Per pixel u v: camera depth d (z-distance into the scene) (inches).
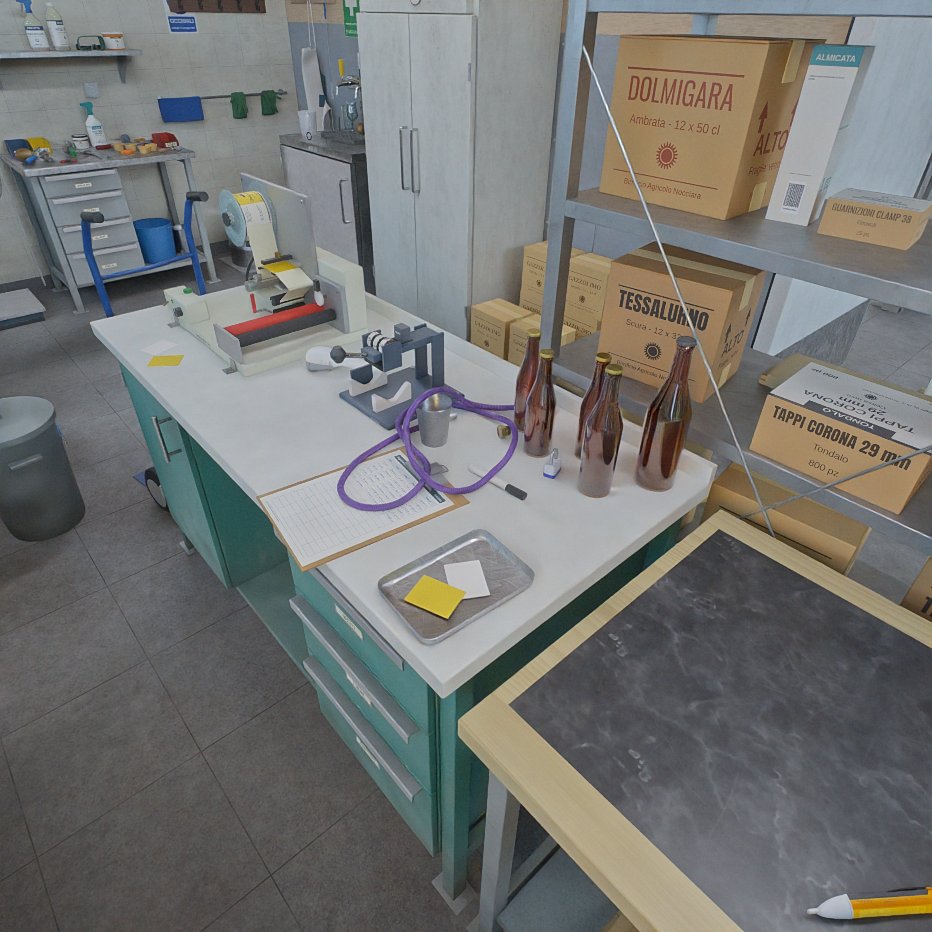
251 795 63.31
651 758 32.36
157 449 75.35
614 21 111.92
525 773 31.66
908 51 90.44
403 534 43.11
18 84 151.88
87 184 150.06
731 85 41.48
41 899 55.69
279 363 62.84
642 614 40.14
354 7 160.92
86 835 60.04
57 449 89.59
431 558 40.90
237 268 190.45
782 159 43.48
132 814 61.66
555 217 51.08
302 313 66.35
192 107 175.91
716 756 32.50
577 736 33.29
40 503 89.52
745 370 56.97
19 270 168.70
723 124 42.78
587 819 29.89
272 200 67.39
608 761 32.20
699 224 44.33
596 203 48.85
